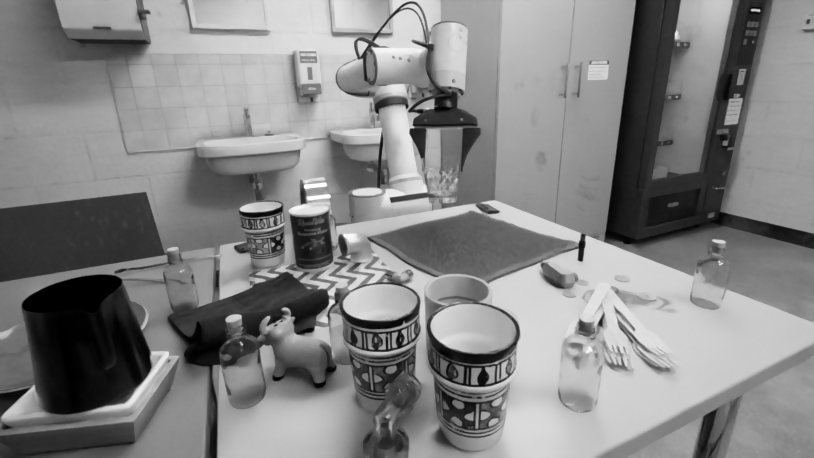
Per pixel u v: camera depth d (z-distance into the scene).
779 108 2.577
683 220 2.736
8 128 1.739
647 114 2.395
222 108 2.048
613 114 2.348
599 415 0.402
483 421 0.349
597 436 0.378
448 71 0.818
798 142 2.517
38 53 1.714
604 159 2.418
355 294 0.431
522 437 0.380
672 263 2.395
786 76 2.521
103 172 1.922
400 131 1.266
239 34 1.998
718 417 0.593
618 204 2.670
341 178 2.416
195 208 2.130
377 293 0.444
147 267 0.770
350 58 2.240
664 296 0.620
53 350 0.344
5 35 1.658
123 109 1.880
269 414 0.416
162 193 2.048
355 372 0.406
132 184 1.984
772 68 2.579
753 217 2.799
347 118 2.324
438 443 0.376
